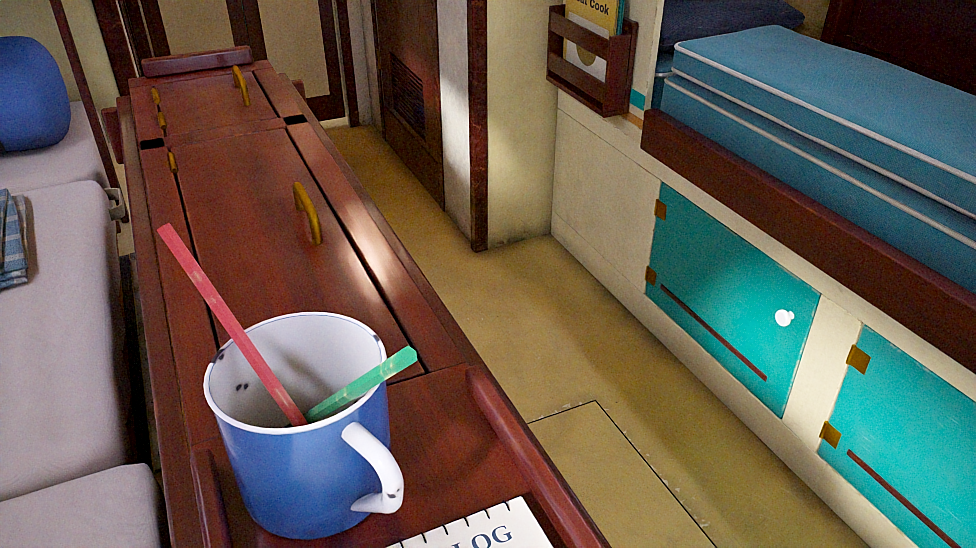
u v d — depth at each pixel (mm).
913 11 1341
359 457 345
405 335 501
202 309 518
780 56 1288
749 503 1257
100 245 929
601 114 1488
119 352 788
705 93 1334
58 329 782
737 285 1327
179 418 458
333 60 2443
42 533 573
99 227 965
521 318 1679
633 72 1460
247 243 590
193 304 523
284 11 2298
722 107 1292
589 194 1736
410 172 2282
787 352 1250
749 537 1202
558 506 361
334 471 339
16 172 1084
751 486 1286
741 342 1355
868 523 1174
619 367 1541
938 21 1303
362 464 350
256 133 766
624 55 1426
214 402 329
